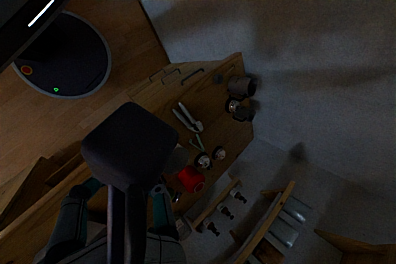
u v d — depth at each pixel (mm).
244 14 454
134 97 774
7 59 76
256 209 626
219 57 722
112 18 820
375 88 295
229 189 675
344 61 319
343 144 468
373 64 271
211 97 551
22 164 733
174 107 455
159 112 425
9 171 691
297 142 676
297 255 434
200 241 601
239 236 563
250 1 405
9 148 665
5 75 567
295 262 421
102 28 807
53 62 570
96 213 375
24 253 267
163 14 797
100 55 705
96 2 725
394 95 269
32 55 418
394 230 356
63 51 582
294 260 426
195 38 752
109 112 1048
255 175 765
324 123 488
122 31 895
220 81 531
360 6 228
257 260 471
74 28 576
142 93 766
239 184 742
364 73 297
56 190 291
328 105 434
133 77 1082
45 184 646
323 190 559
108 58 739
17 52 82
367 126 362
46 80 574
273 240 503
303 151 678
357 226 414
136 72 1083
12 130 655
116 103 1063
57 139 844
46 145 806
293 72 467
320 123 503
